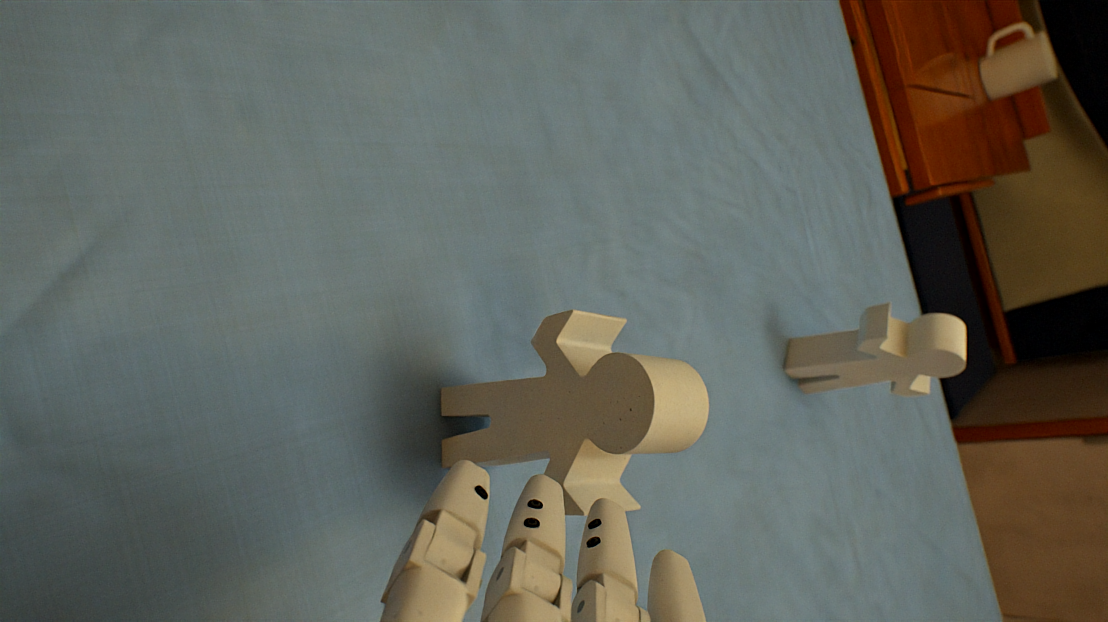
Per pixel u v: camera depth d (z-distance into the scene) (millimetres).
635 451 204
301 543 228
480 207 312
